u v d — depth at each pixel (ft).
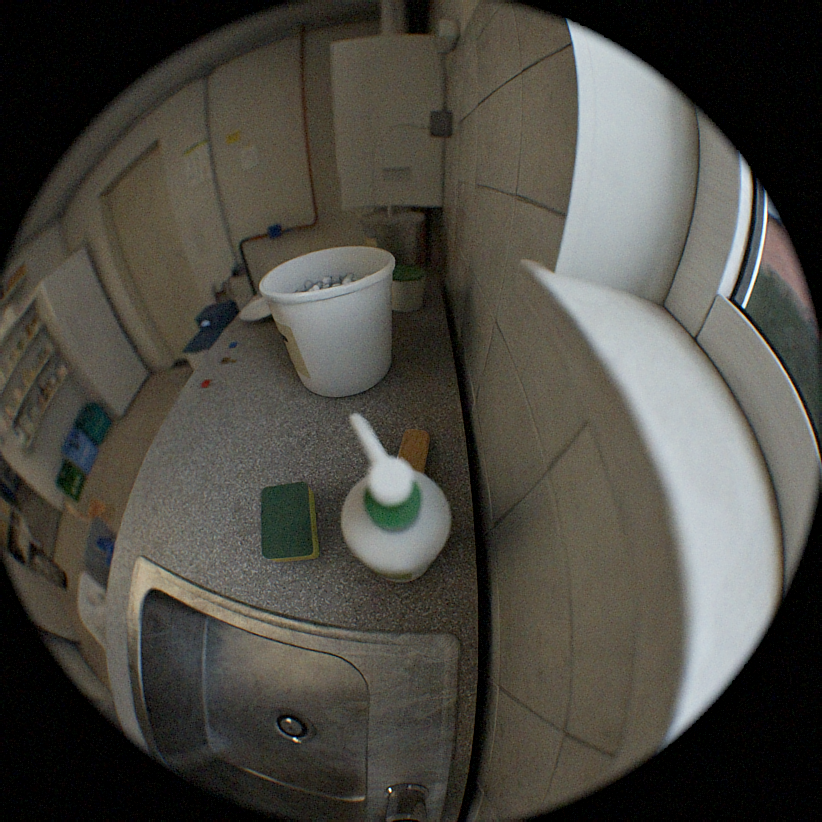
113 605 0.531
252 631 0.688
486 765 0.276
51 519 2.426
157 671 0.442
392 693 0.568
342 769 0.425
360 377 1.381
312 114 2.174
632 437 0.236
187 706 0.434
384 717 0.493
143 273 4.295
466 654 0.667
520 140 0.450
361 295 1.030
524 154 0.461
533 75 0.195
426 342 1.770
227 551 0.905
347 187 2.114
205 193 2.956
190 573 0.806
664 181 0.209
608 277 0.470
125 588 0.638
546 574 0.497
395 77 1.043
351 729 0.681
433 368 1.599
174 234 3.757
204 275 4.425
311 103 1.982
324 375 1.312
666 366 0.292
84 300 3.013
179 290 5.002
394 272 1.893
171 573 0.774
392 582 0.867
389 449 1.247
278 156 2.741
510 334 0.833
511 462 0.830
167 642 0.647
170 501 1.027
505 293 0.847
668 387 0.260
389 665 0.647
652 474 0.196
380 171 1.979
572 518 0.439
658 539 0.165
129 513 0.934
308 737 0.595
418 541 0.499
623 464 0.249
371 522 0.503
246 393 1.518
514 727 0.319
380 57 0.798
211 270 4.363
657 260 0.385
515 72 0.243
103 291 3.860
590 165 0.273
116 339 4.724
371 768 0.296
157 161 2.026
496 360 1.004
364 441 0.459
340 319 1.066
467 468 1.170
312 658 0.994
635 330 0.355
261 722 0.608
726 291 0.229
